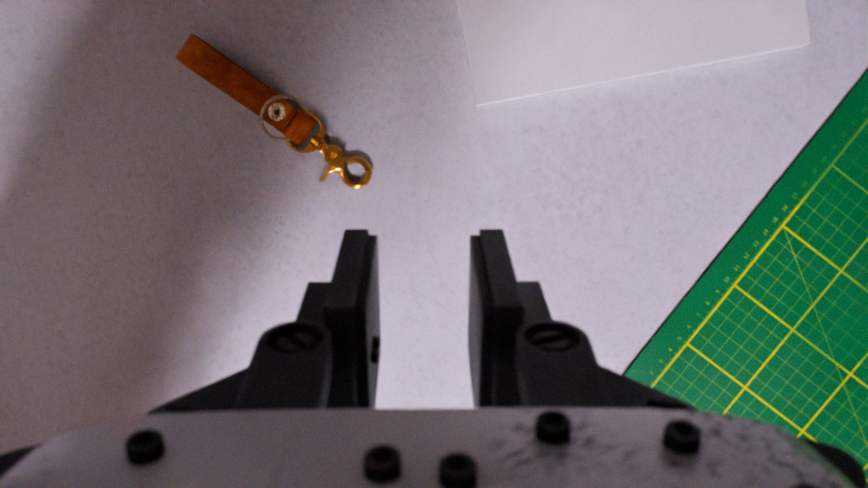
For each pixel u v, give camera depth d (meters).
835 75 0.487
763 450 0.085
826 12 0.483
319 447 0.083
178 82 0.497
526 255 0.503
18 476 0.081
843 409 0.506
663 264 0.502
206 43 0.489
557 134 0.495
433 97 0.494
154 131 0.500
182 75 0.496
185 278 0.510
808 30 0.473
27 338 0.516
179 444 0.085
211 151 0.501
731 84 0.489
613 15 0.474
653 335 0.507
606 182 0.497
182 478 0.078
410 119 0.496
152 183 0.504
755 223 0.495
